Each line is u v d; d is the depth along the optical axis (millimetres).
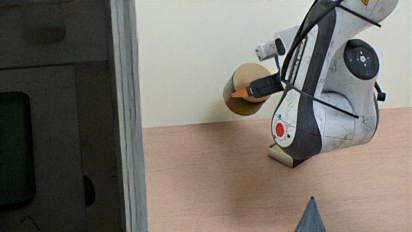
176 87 1948
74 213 1591
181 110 1977
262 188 1807
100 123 2177
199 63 1926
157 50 1899
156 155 1903
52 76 1973
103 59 2075
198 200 1778
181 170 1859
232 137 1953
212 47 1911
